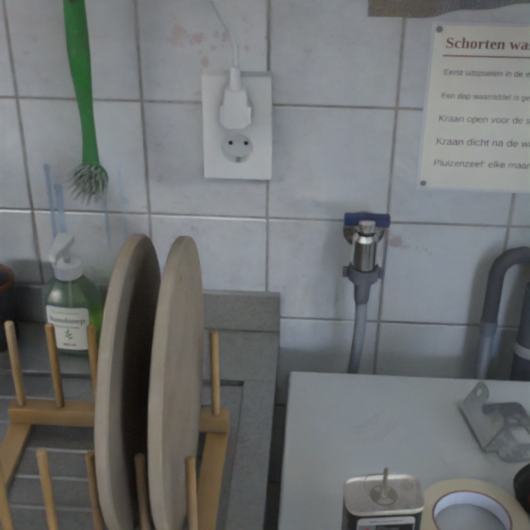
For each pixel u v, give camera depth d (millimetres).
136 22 1066
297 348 1289
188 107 1114
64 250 1136
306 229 1190
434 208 1163
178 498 910
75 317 1186
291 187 1161
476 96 1081
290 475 1031
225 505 1002
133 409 902
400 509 847
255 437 1085
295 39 1063
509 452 1061
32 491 1018
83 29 1009
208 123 1102
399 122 1107
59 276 1168
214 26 1061
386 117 1104
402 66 1071
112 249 1225
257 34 1062
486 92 1078
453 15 1037
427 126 1104
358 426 1102
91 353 1042
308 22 1051
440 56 1059
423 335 1264
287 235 1197
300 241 1200
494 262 1163
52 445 1081
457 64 1063
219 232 1201
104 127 1135
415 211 1167
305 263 1217
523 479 963
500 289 1175
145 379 962
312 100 1099
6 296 1183
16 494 1014
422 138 1113
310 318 1263
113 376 803
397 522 850
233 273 1232
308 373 1189
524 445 1071
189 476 853
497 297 1179
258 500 999
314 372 1192
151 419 784
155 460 791
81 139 1145
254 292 1241
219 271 1232
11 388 1171
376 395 1152
